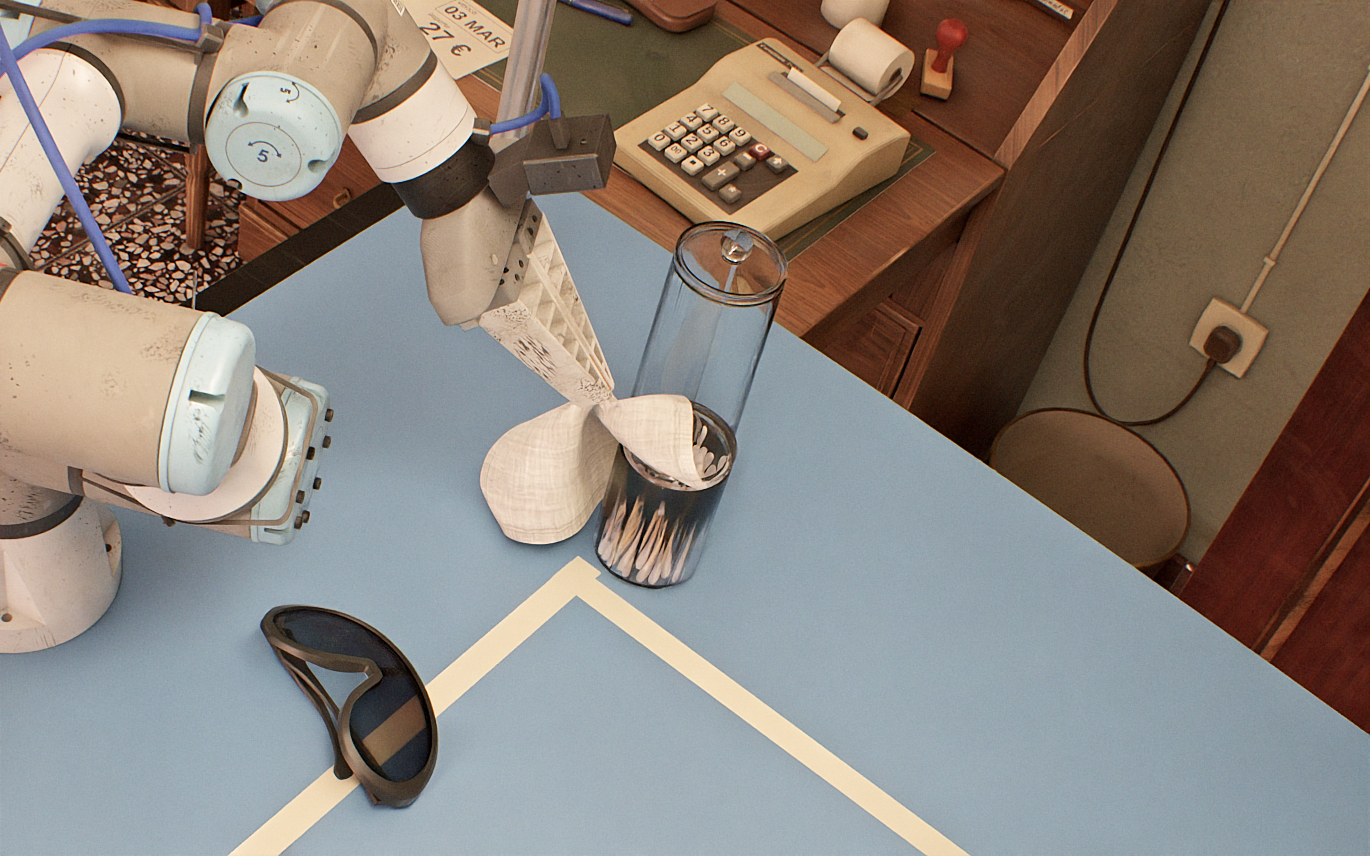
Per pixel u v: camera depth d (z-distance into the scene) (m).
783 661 1.202
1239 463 2.307
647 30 1.772
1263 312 2.169
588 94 1.692
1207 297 2.210
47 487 1.026
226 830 1.059
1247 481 2.314
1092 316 2.335
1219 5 1.992
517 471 1.191
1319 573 1.946
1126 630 1.269
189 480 0.770
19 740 1.072
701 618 1.213
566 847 1.090
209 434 0.757
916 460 1.336
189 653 1.130
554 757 1.128
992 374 2.213
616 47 1.746
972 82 1.814
